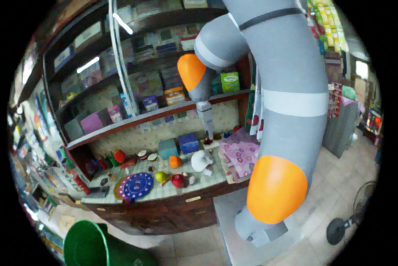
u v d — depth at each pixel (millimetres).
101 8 274
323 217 493
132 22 387
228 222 448
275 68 118
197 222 847
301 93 106
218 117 982
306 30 54
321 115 101
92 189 626
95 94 673
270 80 140
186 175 674
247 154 628
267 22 76
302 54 77
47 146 650
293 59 89
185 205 659
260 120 498
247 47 208
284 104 134
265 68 135
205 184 613
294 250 409
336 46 212
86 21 296
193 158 781
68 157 741
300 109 116
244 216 366
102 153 894
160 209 640
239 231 374
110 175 763
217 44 213
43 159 623
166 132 946
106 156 868
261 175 186
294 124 130
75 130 586
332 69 403
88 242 380
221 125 1022
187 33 644
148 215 662
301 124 122
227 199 570
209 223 929
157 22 489
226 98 661
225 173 638
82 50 363
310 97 100
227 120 1012
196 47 264
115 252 329
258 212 181
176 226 836
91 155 850
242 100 876
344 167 749
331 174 858
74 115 672
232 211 498
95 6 219
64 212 914
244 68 697
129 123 606
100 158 910
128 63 556
